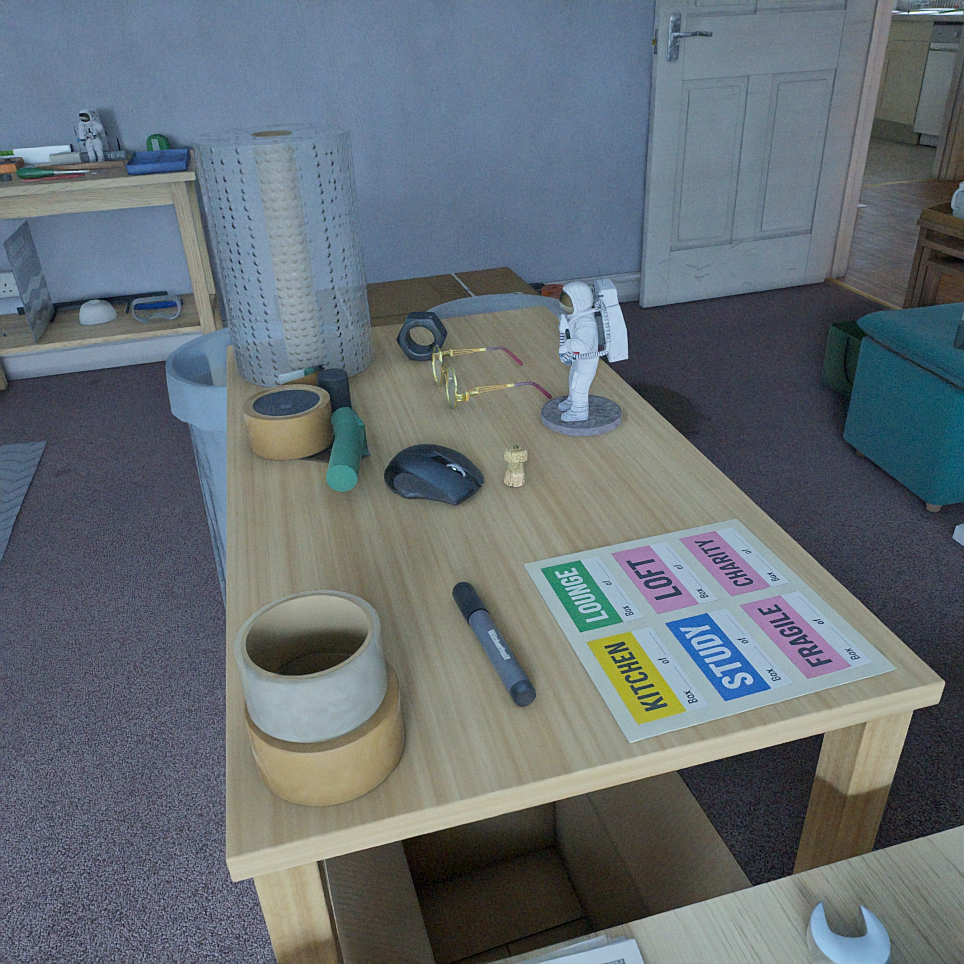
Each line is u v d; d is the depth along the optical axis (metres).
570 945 0.526
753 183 3.370
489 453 0.923
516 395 1.054
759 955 0.516
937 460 1.993
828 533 2.027
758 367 2.922
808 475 2.269
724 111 3.195
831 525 2.056
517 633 0.661
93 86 2.741
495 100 3.083
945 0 6.773
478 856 1.254
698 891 0.912
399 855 1.014
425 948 0.914
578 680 0.613
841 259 3.733
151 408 2.822
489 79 3.044
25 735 1.560
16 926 1.232
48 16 2.622
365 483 0.876
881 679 0.602
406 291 3.115
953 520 2.054
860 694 0.590
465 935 1.182
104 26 2.672
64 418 2.780
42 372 3.109
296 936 0.561
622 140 3.276
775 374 2.864
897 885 0.552
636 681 0.608
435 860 1.227
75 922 1.234
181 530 2.153
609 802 1.056
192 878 1.289
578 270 3.487
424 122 3.056
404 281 3.226
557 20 3.009
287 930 0.555
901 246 4.166
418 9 2.878
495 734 0.571
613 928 0.535
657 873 0.960
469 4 2.911
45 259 2.947
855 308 3.407
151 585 1.952
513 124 3.141
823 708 0.580
